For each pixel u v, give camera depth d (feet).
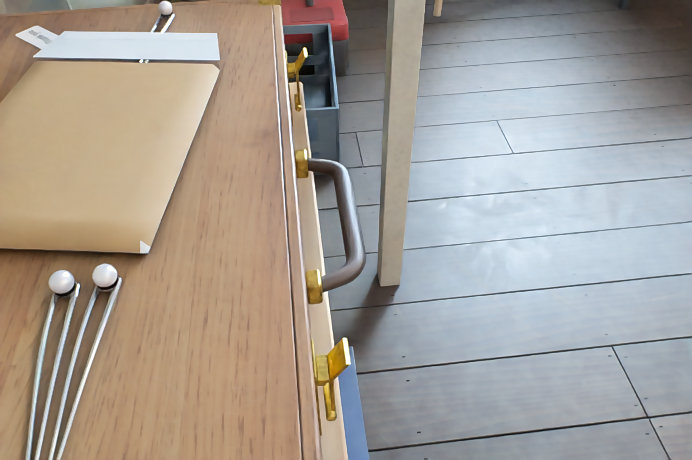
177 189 1.346
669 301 3.865
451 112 5.422
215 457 0.906
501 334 3.709
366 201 4.598
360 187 4.715
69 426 0.937
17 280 1.164
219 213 1.288
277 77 1.682
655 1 6.934
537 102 5.510
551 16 6.718
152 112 1.484
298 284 1.144
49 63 1.665
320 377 1.116
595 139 5.095
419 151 5.024
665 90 5.612
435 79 5.826
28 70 1.640
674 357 3.571
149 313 1.101
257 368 1.014
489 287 3.974
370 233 4.354
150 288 1.143
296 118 2.262
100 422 0.950
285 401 0.970
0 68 1.742
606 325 3.742
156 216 1.234
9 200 1.261
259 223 1.264
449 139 5.134
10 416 0.960
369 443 3.228
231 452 0.911
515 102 5.517
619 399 3.384
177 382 0.998
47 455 0.913
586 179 4.732
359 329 3.755
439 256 4.179
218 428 0.939
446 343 3.670
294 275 1.160
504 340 3.677
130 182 1.295
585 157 4.928
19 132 1.435
